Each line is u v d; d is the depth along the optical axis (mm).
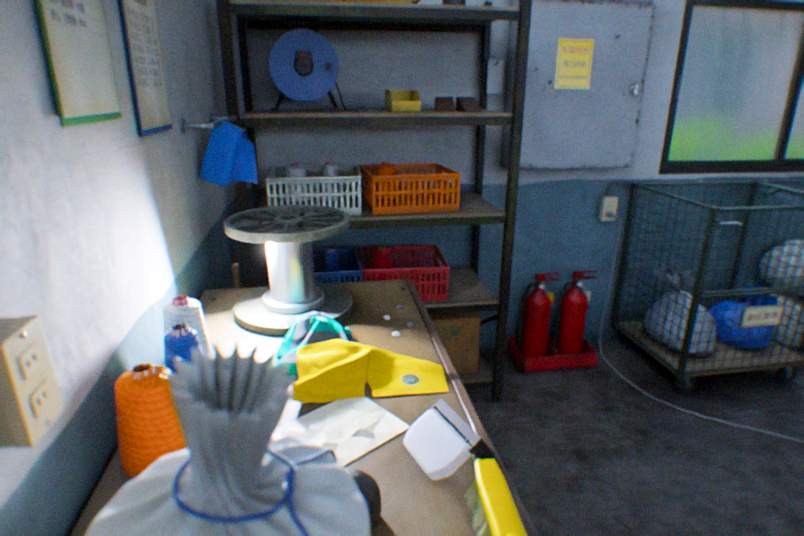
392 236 2454
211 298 1384
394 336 1175
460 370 2296
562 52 2138
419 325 1230
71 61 710
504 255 2075
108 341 815
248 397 454
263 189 2286
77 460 693
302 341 1118
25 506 568
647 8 2132
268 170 2262
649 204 2411
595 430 2111
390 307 1331
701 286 2102
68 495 663
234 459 421
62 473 652
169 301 1145
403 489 723
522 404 2289
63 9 692
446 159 2370
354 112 1882
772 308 2206
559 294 2707
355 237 2427
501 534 575
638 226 2646
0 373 486
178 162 1271
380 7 1700
